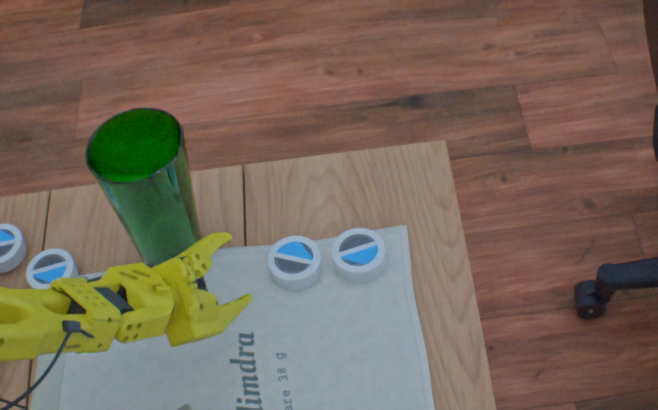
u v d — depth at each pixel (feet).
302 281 2.957
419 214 3.122
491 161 6.532
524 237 6.134
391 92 7.008
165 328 2.423
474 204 6.331
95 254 3.158
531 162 6.492
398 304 2.923
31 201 3.328
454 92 6.948
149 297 2.402
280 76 7.222
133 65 7.476
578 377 5.502
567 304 5.804
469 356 2.796
